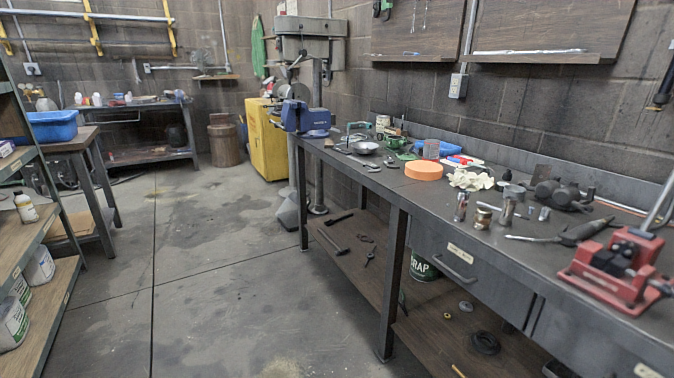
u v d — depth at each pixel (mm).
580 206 881
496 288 781
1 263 1290
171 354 1471
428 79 1662
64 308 1618
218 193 3233
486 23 1294
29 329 1446
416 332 1329
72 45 3457
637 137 954
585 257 618
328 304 1777
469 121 1482
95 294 1842
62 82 3528
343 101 2509
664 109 891
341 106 2555
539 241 769
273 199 3102
